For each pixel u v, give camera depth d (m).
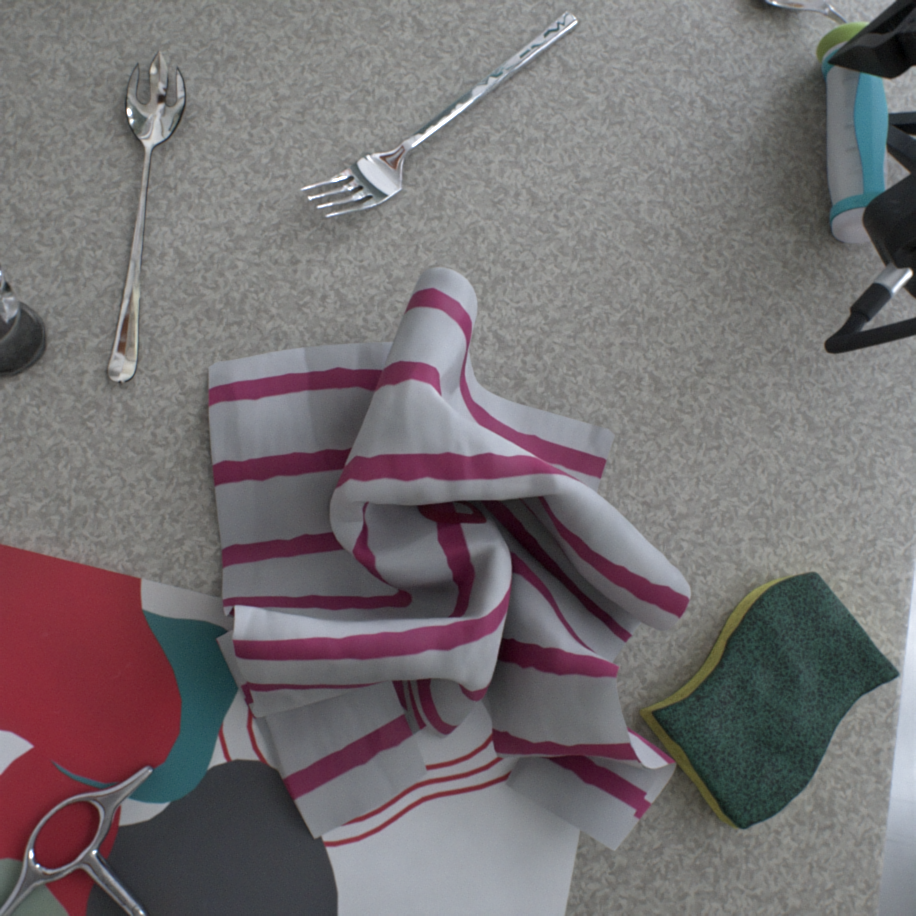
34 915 0.405
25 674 0.427
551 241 0.507
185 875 0.415
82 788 0.418
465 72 0.525
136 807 0.419
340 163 0.504
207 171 0.495
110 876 0.404
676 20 0.547
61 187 0.485
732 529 0.480
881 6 0.564
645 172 0.522
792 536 0.483
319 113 0.510
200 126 0.501
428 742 0.438
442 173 0.509
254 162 0.499
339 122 0.510
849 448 0.497
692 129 0.531
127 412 0.462
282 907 0.416
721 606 0.471
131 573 0.445
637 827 0.442
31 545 0.443
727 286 0.511
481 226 0.504
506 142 0.517
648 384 0.494
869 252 0.525
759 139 0.534
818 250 0.522
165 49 0.509
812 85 0.546
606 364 0.494
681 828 0.444
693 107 0.535
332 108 0.511
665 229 0.515
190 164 0.495
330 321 0.483
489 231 0.504
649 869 0.438
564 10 0.541
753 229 0.521
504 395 0.484
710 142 0.531
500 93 0.524
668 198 0.520
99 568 0.440
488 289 0.496
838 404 0.502
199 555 0.450
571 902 0.432
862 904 0.445
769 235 0.521
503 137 0.518
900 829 0.605
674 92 0.536
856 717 0.465
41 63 0.499
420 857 0.426
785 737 0.432
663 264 0.510
